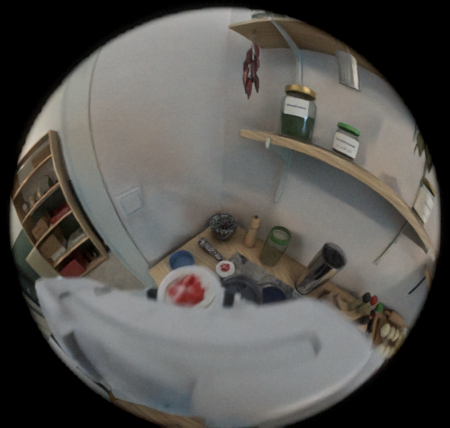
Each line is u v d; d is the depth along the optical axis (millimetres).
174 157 376
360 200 254
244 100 332
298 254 519
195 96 291
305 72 151
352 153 159
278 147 272
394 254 180
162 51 104
